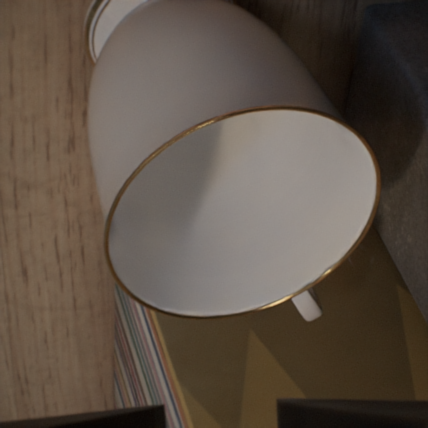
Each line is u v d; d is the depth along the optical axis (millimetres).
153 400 435
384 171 421
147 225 365
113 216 344
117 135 320
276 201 376
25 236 447
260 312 410
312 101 313
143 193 376
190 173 390
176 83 314
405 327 412
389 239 426
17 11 372
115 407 541
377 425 90
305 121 370
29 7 373
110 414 121
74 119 413
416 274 407
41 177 428
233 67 316
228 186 386
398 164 408
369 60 418
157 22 339
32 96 399
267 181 381
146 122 311
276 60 326
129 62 331
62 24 382
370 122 426
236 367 391
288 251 364
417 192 396
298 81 321
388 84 405
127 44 339
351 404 114
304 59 426
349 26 421
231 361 393
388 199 421
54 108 406
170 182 385
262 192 380
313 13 412
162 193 381
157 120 308
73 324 493
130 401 494
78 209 445
